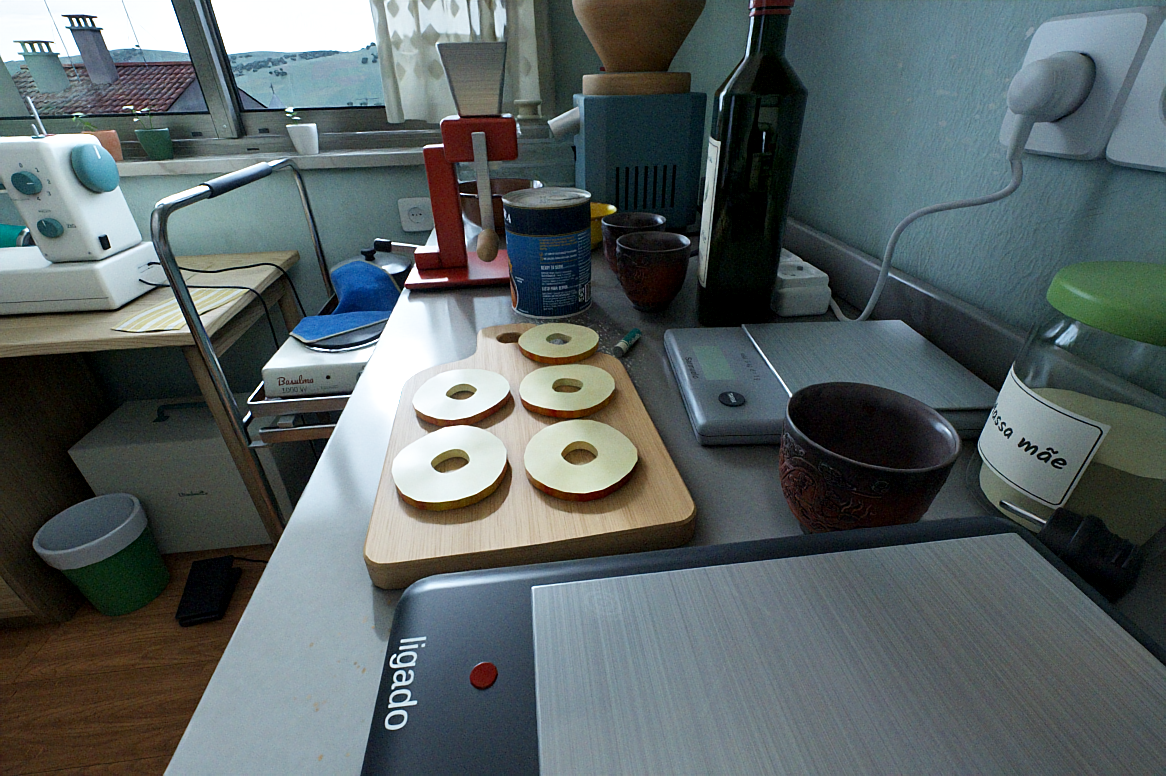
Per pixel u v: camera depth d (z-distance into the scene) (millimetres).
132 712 1069
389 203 1320
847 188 599
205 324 906
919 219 495
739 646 127
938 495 304
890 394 272
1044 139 361
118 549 1189
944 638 128
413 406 359
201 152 1274
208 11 1180
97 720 1057
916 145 491
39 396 1225
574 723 113
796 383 371
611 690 119
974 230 436
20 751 1010
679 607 137
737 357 416
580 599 140
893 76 514
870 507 231
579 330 455
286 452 1390
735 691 118
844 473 228
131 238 1006
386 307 1104
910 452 268
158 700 1089
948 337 426
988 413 341
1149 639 130
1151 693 116
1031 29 374
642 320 530
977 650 125
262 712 207
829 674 121
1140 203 318
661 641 129
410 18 1153
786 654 125
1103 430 230
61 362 1290
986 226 425
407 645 132
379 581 253
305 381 893
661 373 435
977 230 433
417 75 1203
